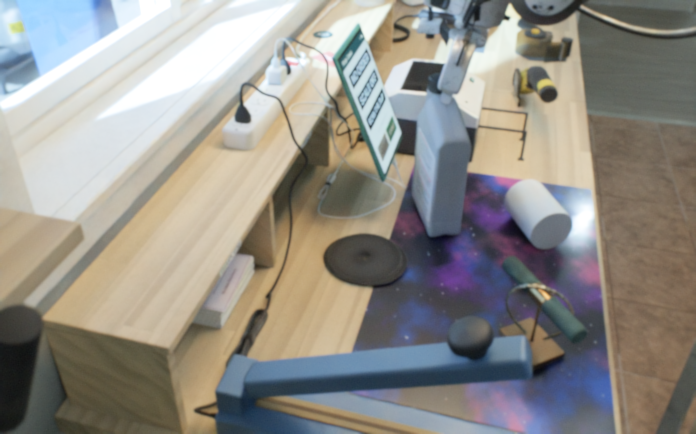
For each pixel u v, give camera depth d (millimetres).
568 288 1032
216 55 1238
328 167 1341
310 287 1034
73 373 802
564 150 1402
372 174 1319
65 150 934
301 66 1209
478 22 989
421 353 672
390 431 744
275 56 1210
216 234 896
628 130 3318
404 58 1836
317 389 714
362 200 1240
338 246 1110
